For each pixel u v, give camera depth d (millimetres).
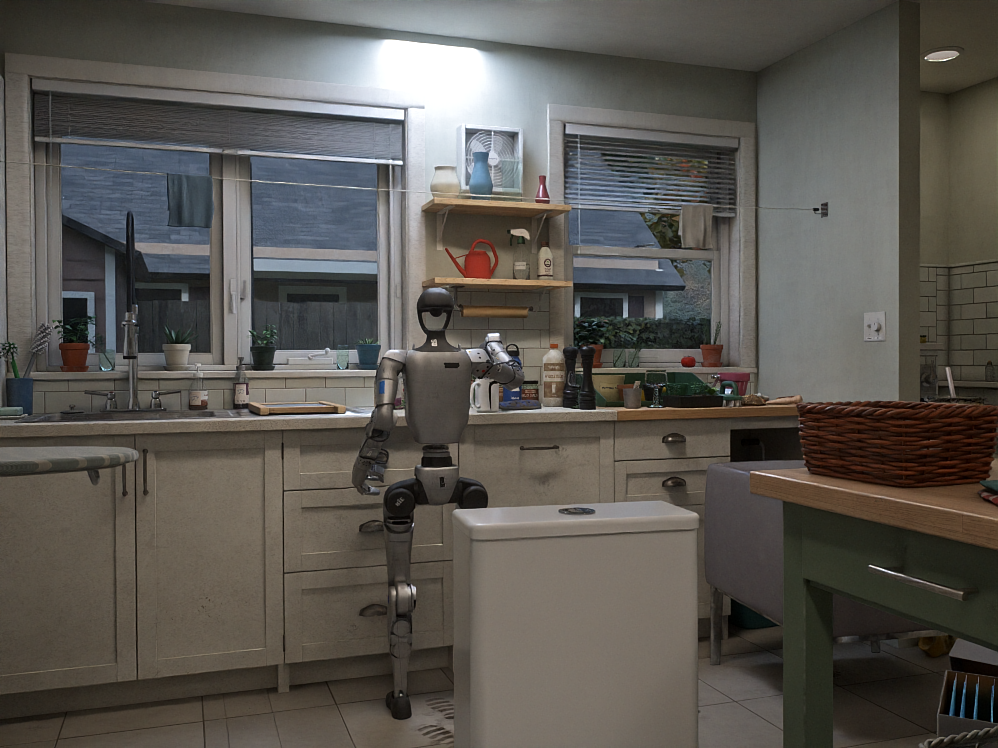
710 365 4201
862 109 3615
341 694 3008
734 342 4295
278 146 3583
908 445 1364
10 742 2638
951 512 1176
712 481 3220
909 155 3450
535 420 3253
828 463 1509
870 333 3576
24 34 3282
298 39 3595
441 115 3786
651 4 3462
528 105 3910
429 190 3773
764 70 4222
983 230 4452
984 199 4445
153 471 2869
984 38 3845
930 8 3514
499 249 3874
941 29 3738
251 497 2974
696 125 4157
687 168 4174
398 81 3726
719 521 3150
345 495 3066
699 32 3760
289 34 3584
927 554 1259
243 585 2969
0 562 2740
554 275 3939
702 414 3474
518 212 3787
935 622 1246
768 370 4212
